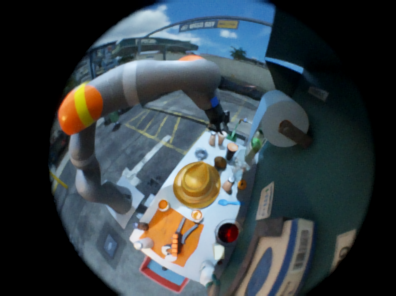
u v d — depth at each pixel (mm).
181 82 180
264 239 137
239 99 4501
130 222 903
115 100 130
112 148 1594
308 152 193
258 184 498
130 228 848
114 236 652
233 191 536
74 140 90
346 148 63
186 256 291
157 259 247
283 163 325
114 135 1859
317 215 94
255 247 144
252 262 114
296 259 51
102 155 1414
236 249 314
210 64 178
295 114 182
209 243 350
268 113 222
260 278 66
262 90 4842
